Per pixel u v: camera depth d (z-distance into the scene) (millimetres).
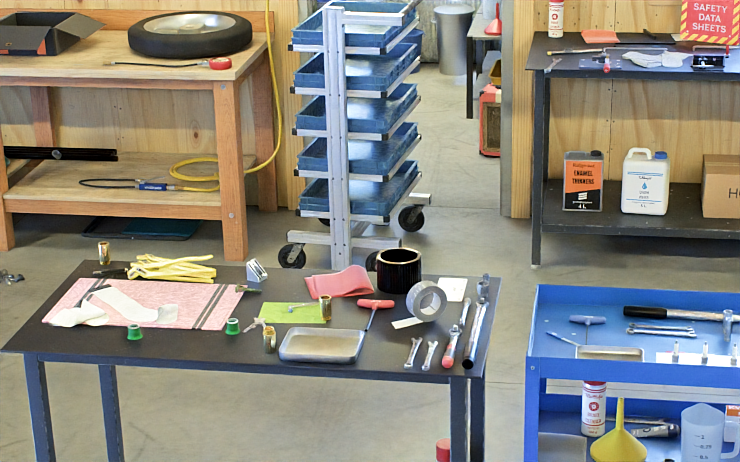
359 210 6072
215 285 3851
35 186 6590
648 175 6107
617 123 6573
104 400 4139
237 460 4745
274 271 3943
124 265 4015
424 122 8339
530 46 6494
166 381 5303
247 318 3654
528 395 3530
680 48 6093
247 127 6907
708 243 6438
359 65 6266
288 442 4848
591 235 6571
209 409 5087
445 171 7492
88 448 4849
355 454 4760
